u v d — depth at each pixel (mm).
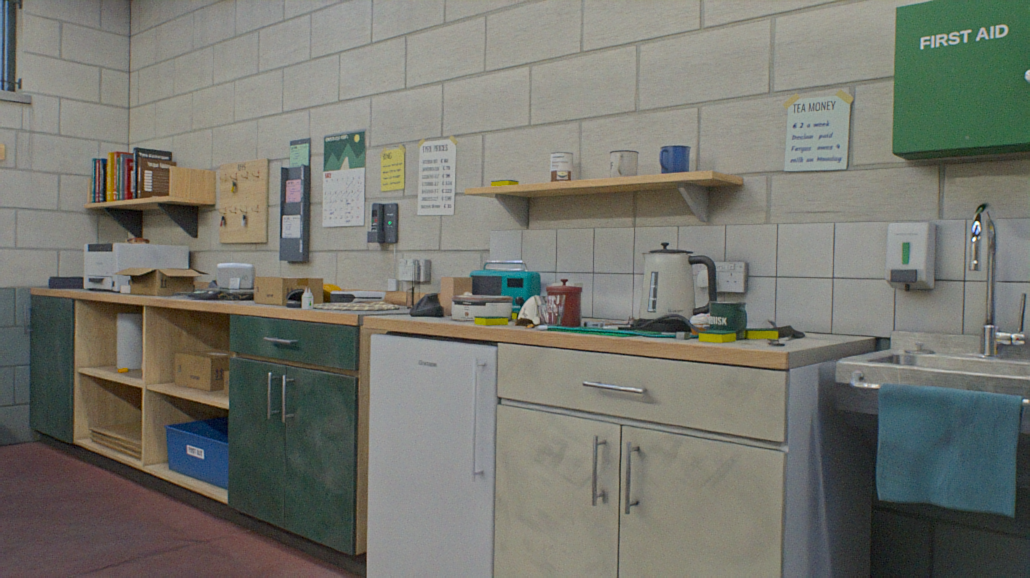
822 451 1819
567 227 2768
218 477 3394
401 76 3336
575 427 2002
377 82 3437
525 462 2109
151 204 4411
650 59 2554
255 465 3055
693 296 2163
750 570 1700
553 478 2047
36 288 4556
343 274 3591
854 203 2141
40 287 4663
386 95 3400
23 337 4600
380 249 3422
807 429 1746
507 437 2150
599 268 2669
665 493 1834
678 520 1812
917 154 1954
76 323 4233
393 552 2462
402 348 2436
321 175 3699
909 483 1587
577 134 2742
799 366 1702
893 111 1952
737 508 1719
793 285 2238
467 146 3084
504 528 2157
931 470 1573
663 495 1838
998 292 1913
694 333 2055
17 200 4558
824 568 1848
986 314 1878
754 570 1694
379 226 3352
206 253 4390
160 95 4743
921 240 1949
